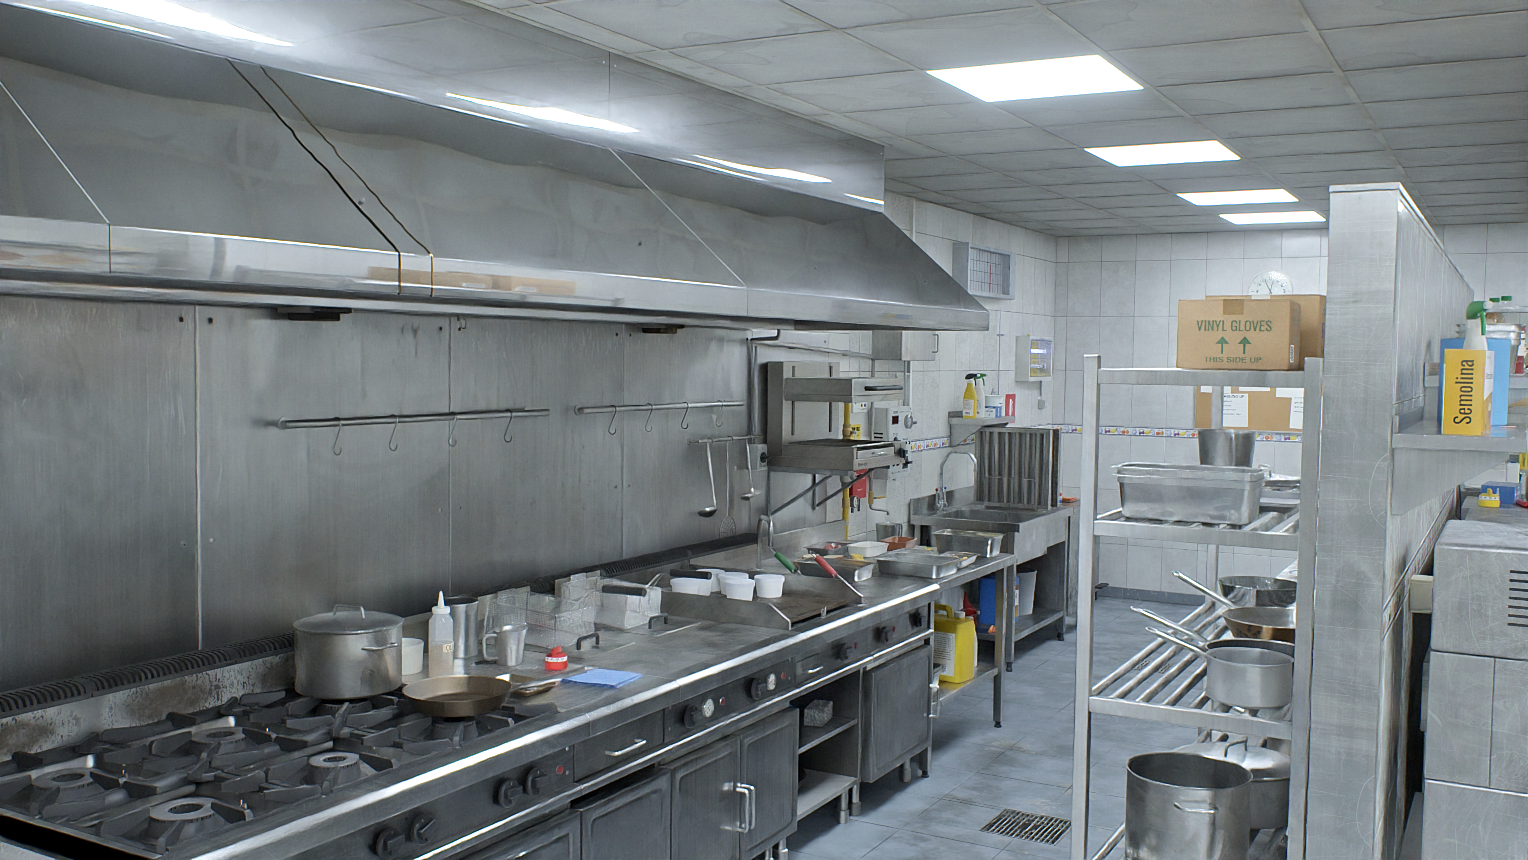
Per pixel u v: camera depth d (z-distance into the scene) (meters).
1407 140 5.632
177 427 3.635
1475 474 2.686
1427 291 3.519
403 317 4.350
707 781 4.138
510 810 3.367
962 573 5.940
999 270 9.052
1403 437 2.706
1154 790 3.080
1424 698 3.482
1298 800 2.827
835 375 6.863
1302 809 2.823
